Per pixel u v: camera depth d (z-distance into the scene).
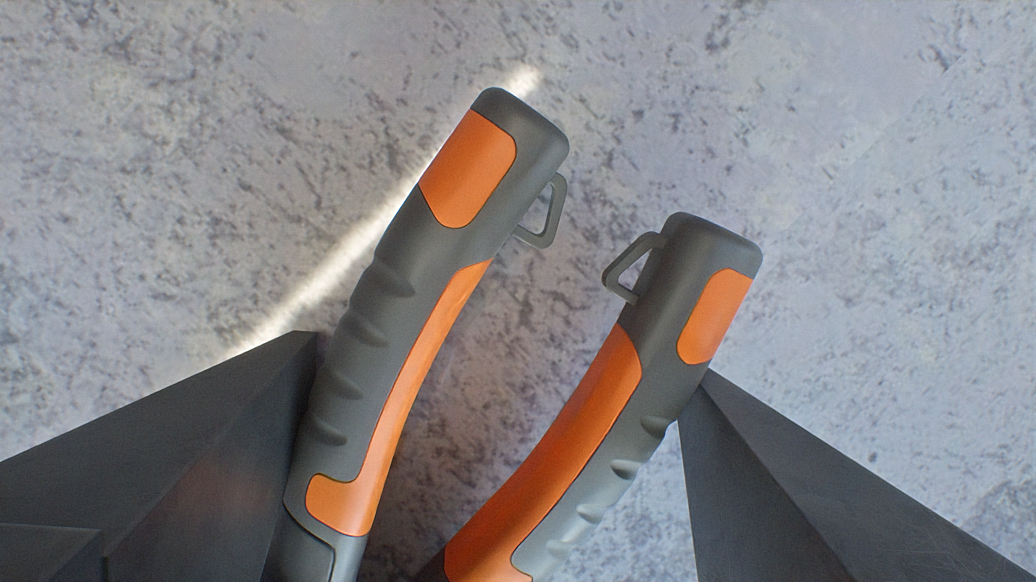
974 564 0.077
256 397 0.102
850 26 0.146
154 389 0.141
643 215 0.146
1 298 0.138
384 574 0.147
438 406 0.145
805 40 0.145
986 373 0.157
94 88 0.136
